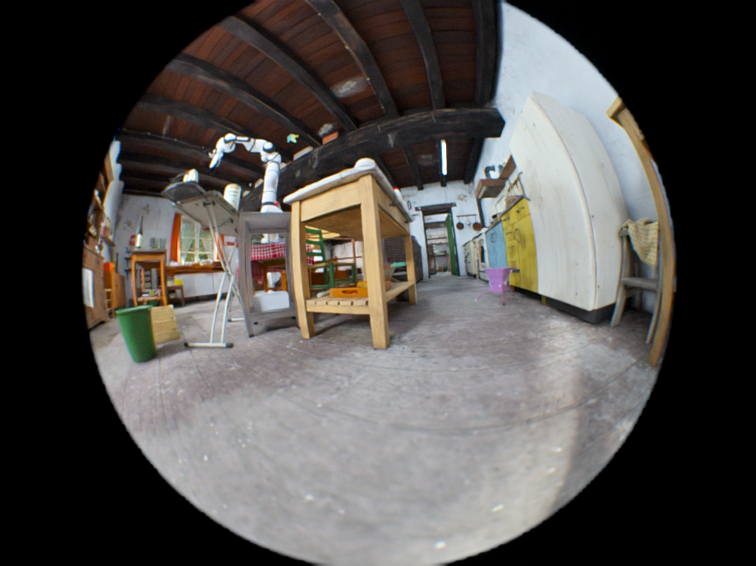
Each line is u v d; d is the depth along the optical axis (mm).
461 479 108
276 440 200
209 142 1273
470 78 992
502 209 2328
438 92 1287
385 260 1813
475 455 150
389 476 144
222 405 243
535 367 328
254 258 1553
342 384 456
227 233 1176
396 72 1094
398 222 1134
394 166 3547
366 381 471
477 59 617
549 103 261
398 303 1699
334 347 748
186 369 313
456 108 1494
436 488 103
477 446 170
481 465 122
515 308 930
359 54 729
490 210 3114
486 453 144
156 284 1349
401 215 1248
